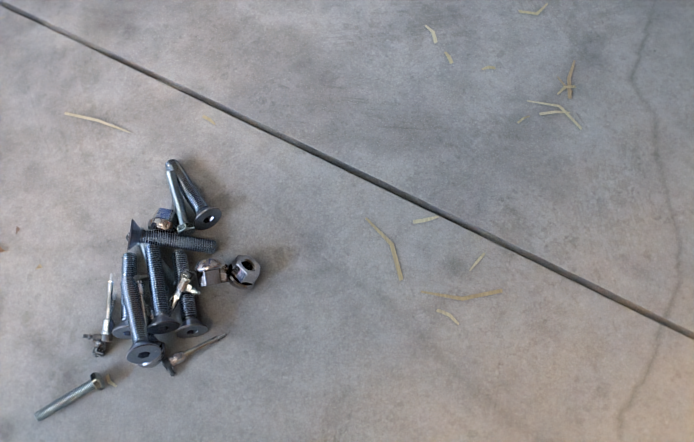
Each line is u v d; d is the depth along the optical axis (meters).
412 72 0.661
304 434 0.541
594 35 0.671
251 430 0.543
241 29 0.685
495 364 0.557
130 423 0.547
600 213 0.602
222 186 0.622
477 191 0.613
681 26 0.673
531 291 0.578
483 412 0.543
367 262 0.592
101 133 0.647
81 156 0.638
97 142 0.643
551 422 0.538
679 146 0.624
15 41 0.691
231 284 0.573
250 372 0.560
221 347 0.568
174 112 0.652
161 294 0.560
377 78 0.659
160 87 0.663
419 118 0.642
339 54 0.671
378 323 0.572
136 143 0.641
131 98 0.660
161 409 0.551
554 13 0.682
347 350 0.564
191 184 0.611
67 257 0.601
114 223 0.612
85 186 0.626
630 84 0.649
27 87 0.669
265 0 0.698
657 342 0.558
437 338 0.566
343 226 0.605
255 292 0.585
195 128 0.645
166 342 0.571
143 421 0.548
